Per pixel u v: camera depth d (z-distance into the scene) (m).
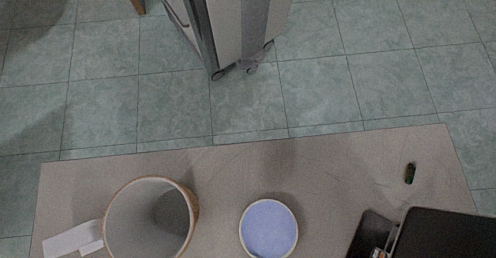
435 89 1.208
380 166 0.364
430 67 1.244
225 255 0.333
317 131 1.157
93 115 1.202
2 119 1.205
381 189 0.354
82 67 1.282
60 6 1.401
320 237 0.337
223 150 0.375
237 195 0.356
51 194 0.361
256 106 1.199
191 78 1.251
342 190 0.355
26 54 1.311
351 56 1.271
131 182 0.257
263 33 0.875
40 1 1.414
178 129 1.173
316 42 1.299
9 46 1.328
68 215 0.352
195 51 1.166
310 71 1.250
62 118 1.200
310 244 0.335
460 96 1.195
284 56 1.278
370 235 0.334
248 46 0.893
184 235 0.315
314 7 1.366
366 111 1.181
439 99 1.192
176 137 1.161
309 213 0.347
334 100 1.201
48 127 1.188
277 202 0.346
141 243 0.283
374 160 0.367
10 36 1.347
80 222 0.349
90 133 1.175
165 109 1.204
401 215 0.344
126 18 1.369
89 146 1.156
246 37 0.833
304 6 1.369
